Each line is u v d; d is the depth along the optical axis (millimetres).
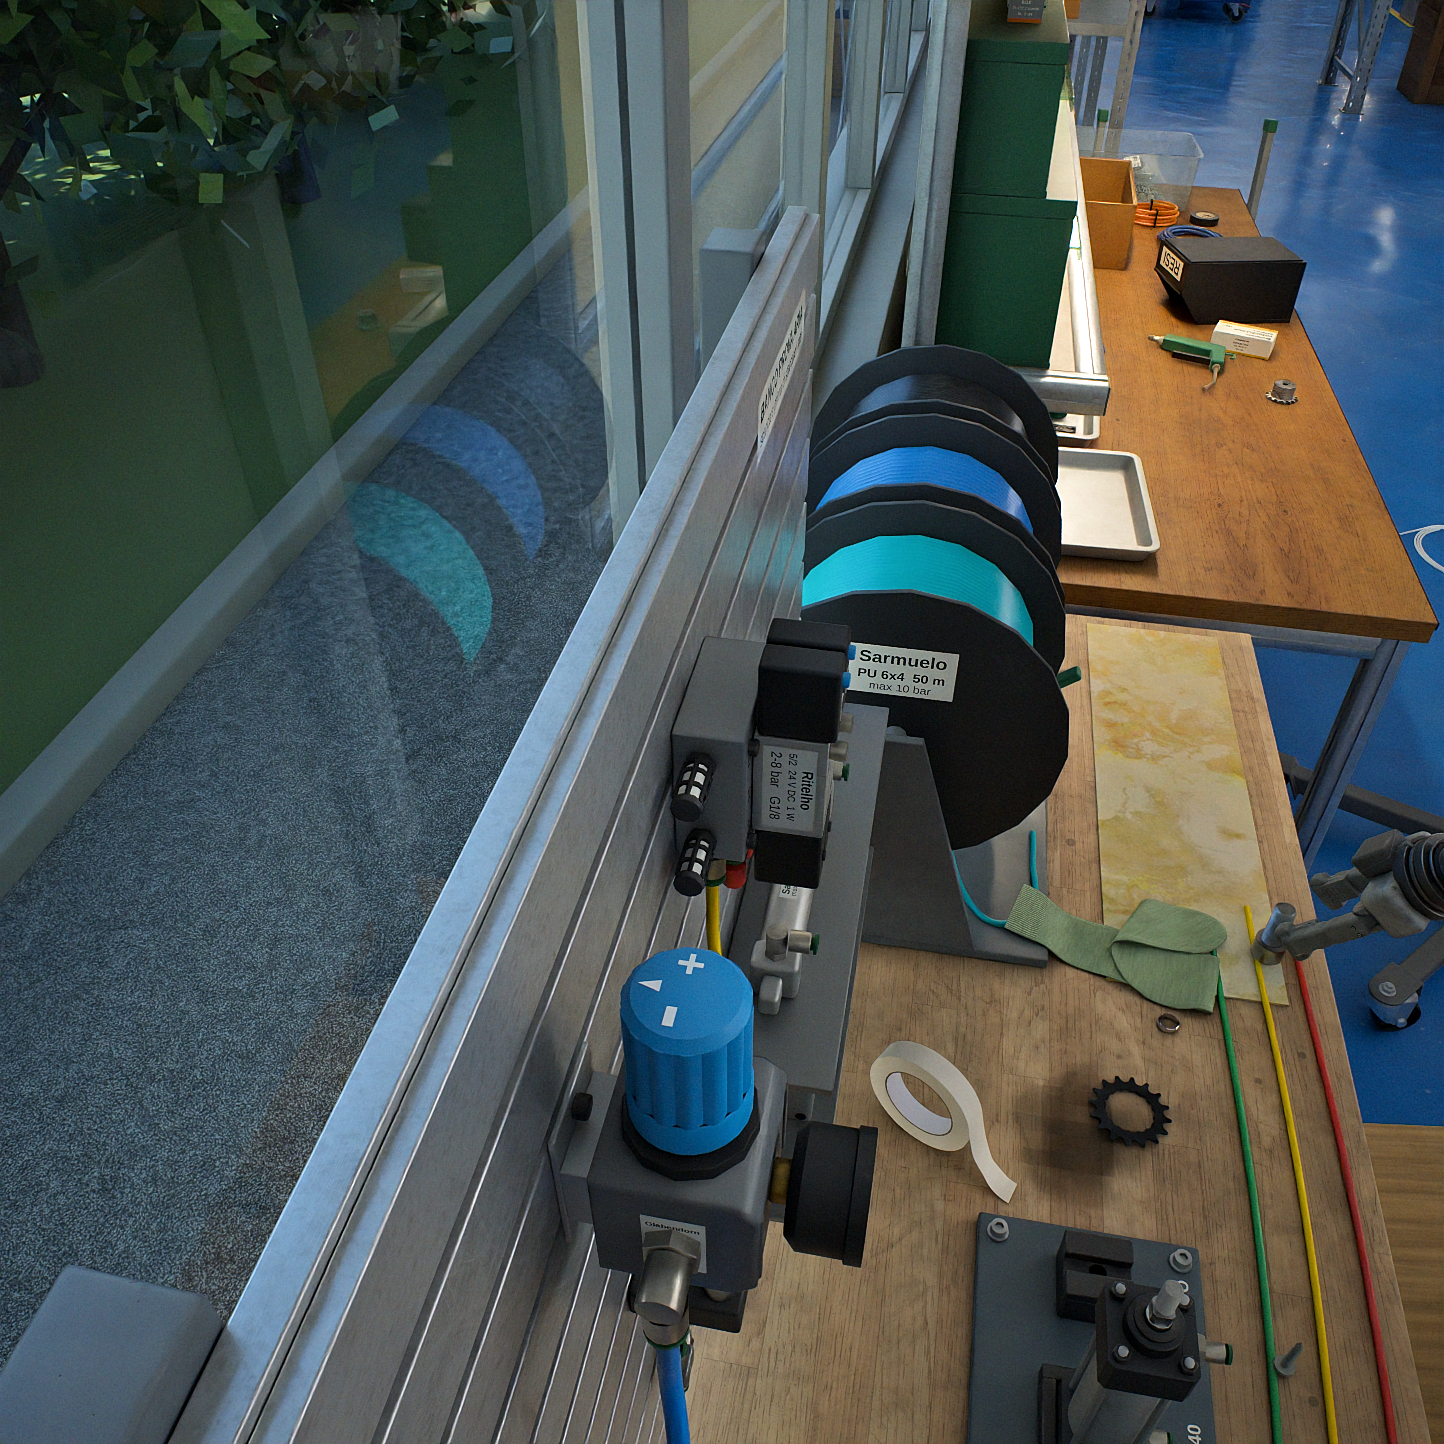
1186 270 2308
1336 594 1637
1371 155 6671
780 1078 384
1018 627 1061
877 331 2419
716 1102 332
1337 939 1016
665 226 1016
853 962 914
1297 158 6599
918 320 1476
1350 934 1002
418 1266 260
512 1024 308
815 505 1296
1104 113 3184
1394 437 3971
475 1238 299
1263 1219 951
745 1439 829
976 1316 884
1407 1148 1150
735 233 658
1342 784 1789
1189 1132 1011
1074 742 1400
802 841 509
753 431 578
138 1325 209
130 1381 201
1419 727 2815
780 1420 839
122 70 3176
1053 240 1419
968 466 1203
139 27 4804
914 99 3952
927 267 1433
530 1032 333
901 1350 875
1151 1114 1025
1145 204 2882
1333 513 1806
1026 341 1502
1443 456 3869
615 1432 542
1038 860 1239
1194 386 2152
